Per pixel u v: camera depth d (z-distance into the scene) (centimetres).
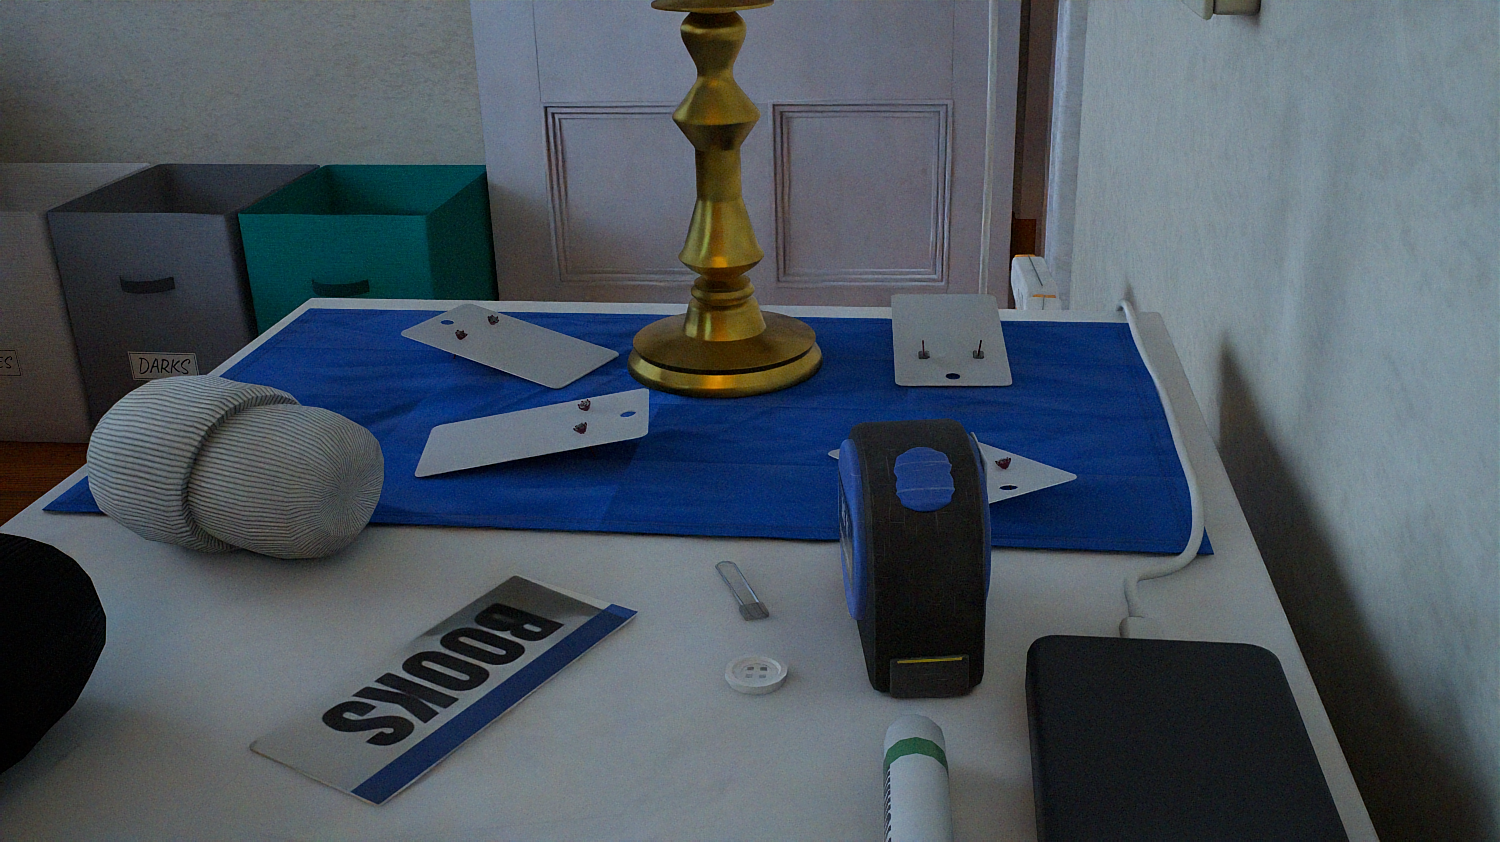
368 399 61.4
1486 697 35.5
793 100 255.1
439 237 244.4
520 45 255.9
